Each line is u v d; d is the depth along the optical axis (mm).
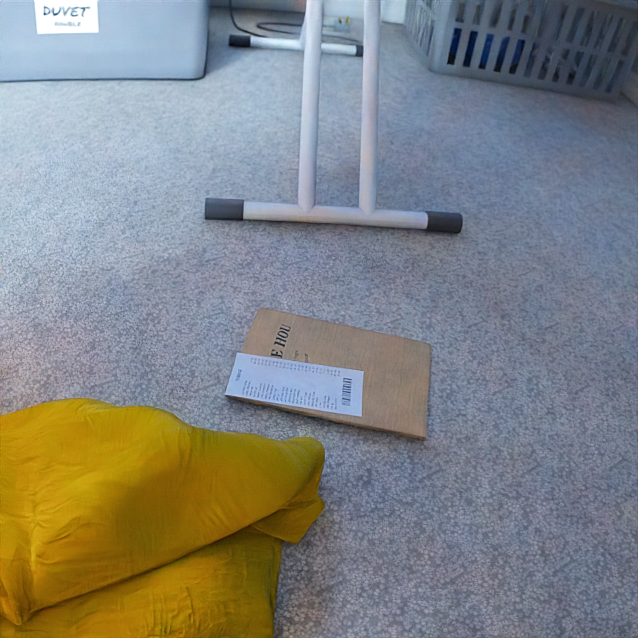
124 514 423
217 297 724
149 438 456
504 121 1279
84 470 453
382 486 557
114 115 1064
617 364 727
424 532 525
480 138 1184
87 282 714
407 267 818
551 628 464
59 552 395
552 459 603
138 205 850
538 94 1470
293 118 1133
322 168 995
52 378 597
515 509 553
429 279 805
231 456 455
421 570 496
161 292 718
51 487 440
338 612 460
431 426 618
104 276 726
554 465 597
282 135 1071
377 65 856
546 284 834
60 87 1145
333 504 536
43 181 871
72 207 828
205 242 802
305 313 723
